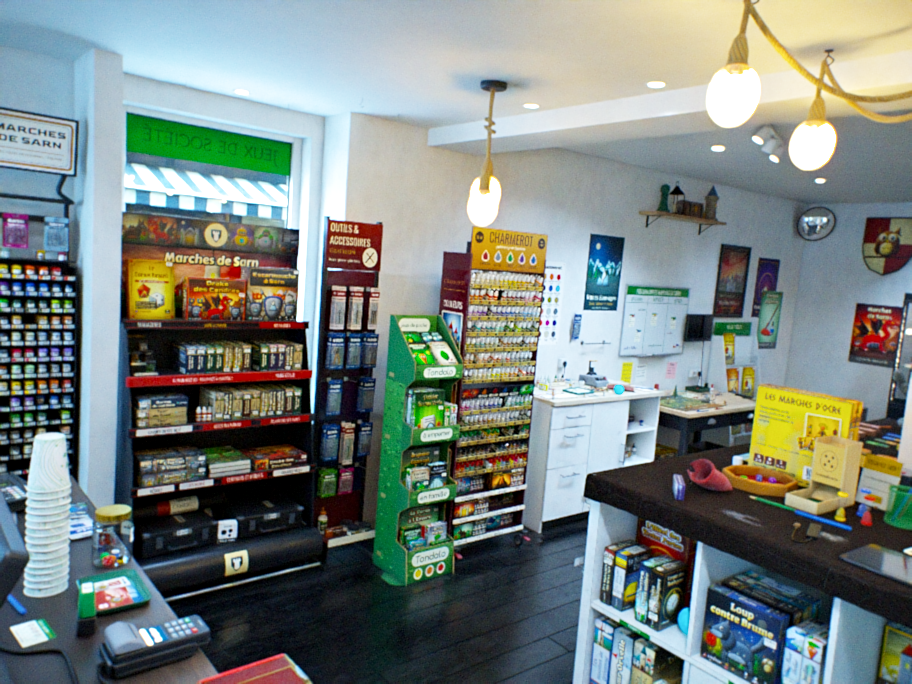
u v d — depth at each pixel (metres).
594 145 4.893
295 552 3.766
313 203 4.283
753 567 2.126
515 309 4.219
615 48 2.515
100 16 2.664
